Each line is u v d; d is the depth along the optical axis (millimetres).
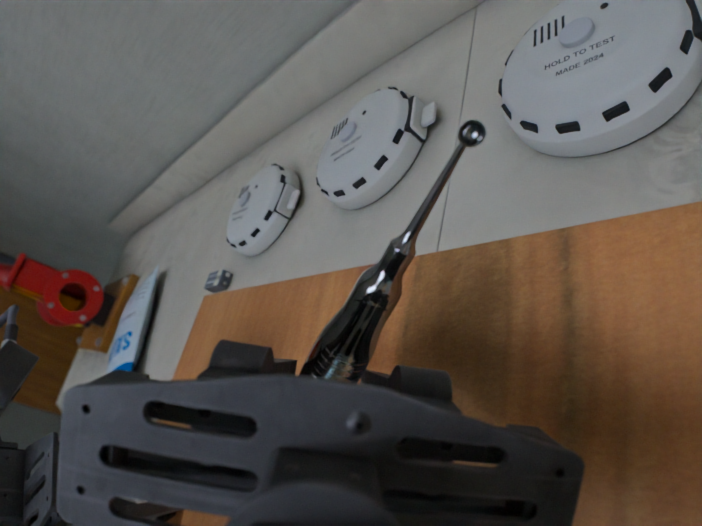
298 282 438
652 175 215
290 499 78
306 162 568
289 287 448
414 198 360
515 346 232
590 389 193
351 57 529
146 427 111
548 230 250
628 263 204
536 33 271
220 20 539
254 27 538
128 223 1304
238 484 126
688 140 206
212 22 544
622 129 221
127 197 1158
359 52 519
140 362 725
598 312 206
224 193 793
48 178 1172
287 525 78
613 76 215
